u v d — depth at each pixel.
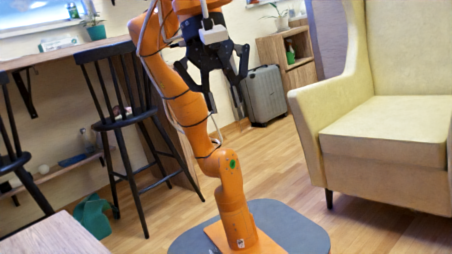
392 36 1.655
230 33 3.093
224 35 0.476
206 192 2.163
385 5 1.647
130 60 2.174
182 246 1.150
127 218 2.091
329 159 1.488
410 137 1.195
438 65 1.531
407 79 1.642
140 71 2.129
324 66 2.251
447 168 1.150
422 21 1.535
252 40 3.282
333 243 1.416
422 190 1.219
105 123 1.795
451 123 1.039
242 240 1.023
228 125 3.134
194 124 0.895
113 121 1.773
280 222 1.142
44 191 2.149
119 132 1.769
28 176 1.511
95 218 1.901
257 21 3.312
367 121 1.434
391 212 1.516
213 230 1.178
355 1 1.719
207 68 0.546
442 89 1.539
